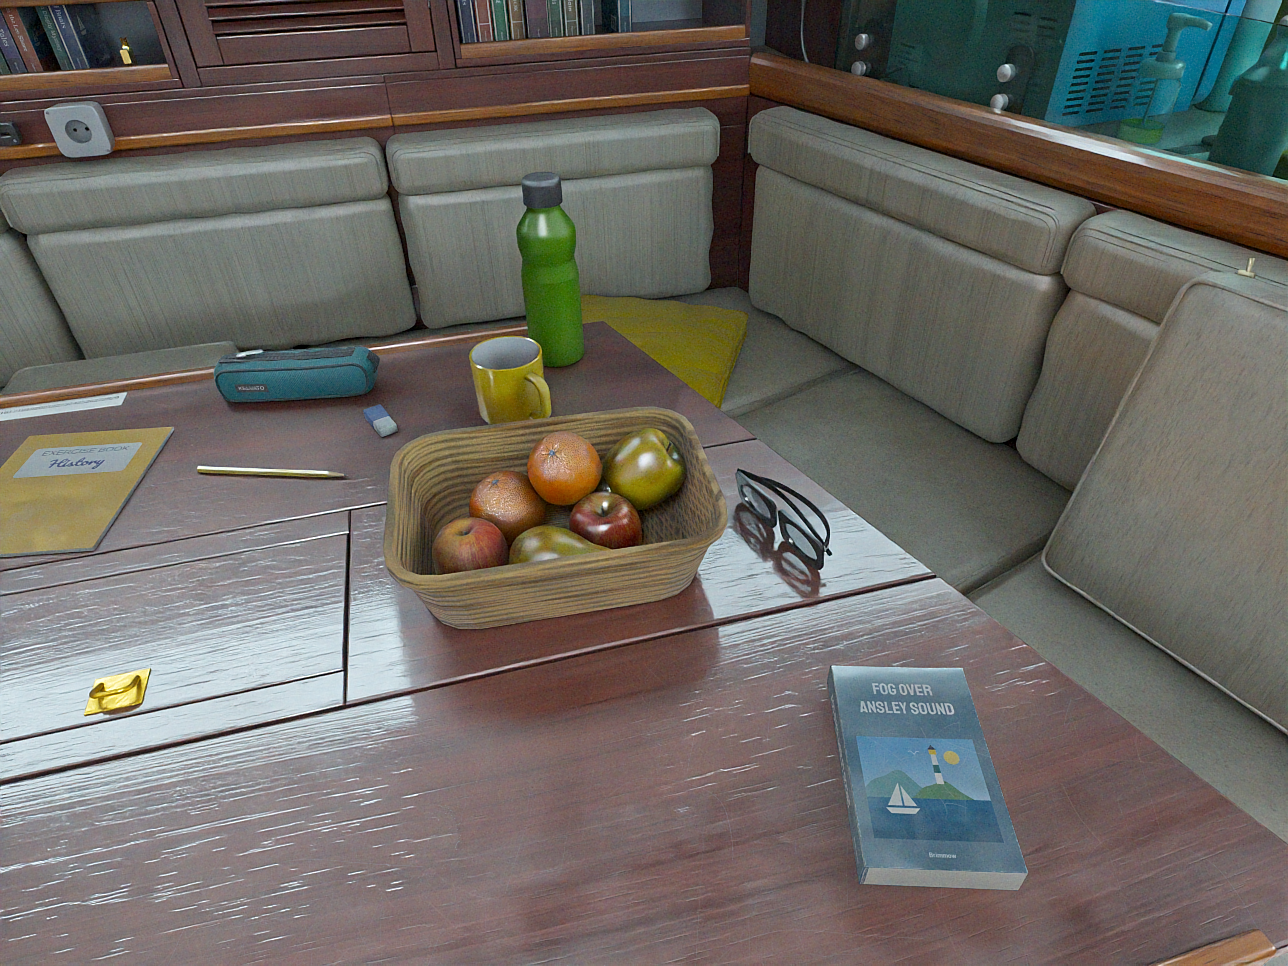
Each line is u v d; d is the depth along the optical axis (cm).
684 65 162.9
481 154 153.1
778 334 173.4
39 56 143.8
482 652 70.3
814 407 150.1
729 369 155.4
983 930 51.7
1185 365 92.5
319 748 63.1
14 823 58.6
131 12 157.1
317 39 144.3
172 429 98.3
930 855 53.2
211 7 159.0
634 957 50.8
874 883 54.0
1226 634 93.6
